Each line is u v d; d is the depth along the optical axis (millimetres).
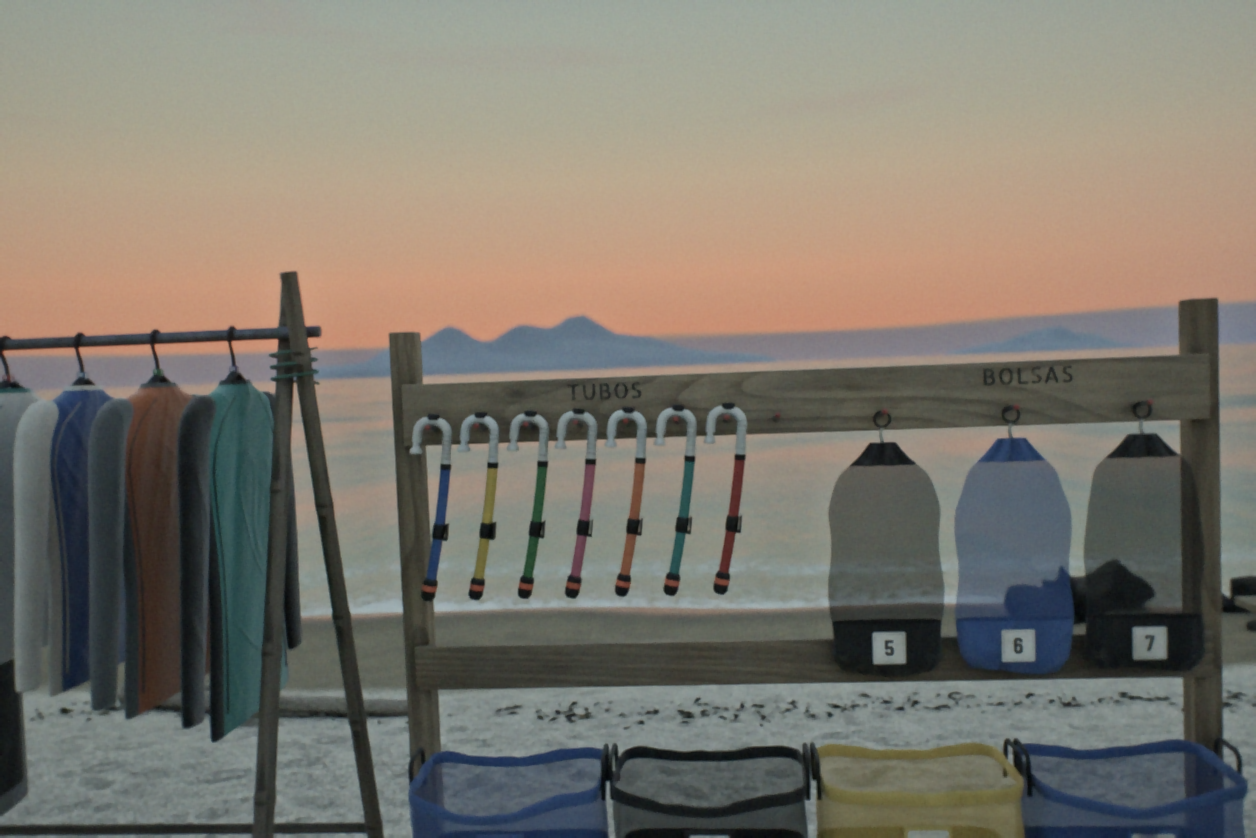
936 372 2265
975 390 2261
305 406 2197
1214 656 2276
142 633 2105
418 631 2401
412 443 2356
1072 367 2244
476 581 2289
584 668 2355
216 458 2064
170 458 2218
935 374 2265
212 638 2048
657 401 2312
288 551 2460
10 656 2205
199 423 1988
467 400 2342
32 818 3708
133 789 3939
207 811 3709
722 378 2299
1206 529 2263
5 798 2410
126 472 2065
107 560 1981
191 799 3822
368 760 2464
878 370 2273
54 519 2093
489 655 2370
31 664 2001
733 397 2299
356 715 2421
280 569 2120
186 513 1935
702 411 2306
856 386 2279
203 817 3660
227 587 2100
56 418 2099
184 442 1947
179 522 1934
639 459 2261
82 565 2176
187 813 3699
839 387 2281
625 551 2277
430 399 2348
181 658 1927
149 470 2139
